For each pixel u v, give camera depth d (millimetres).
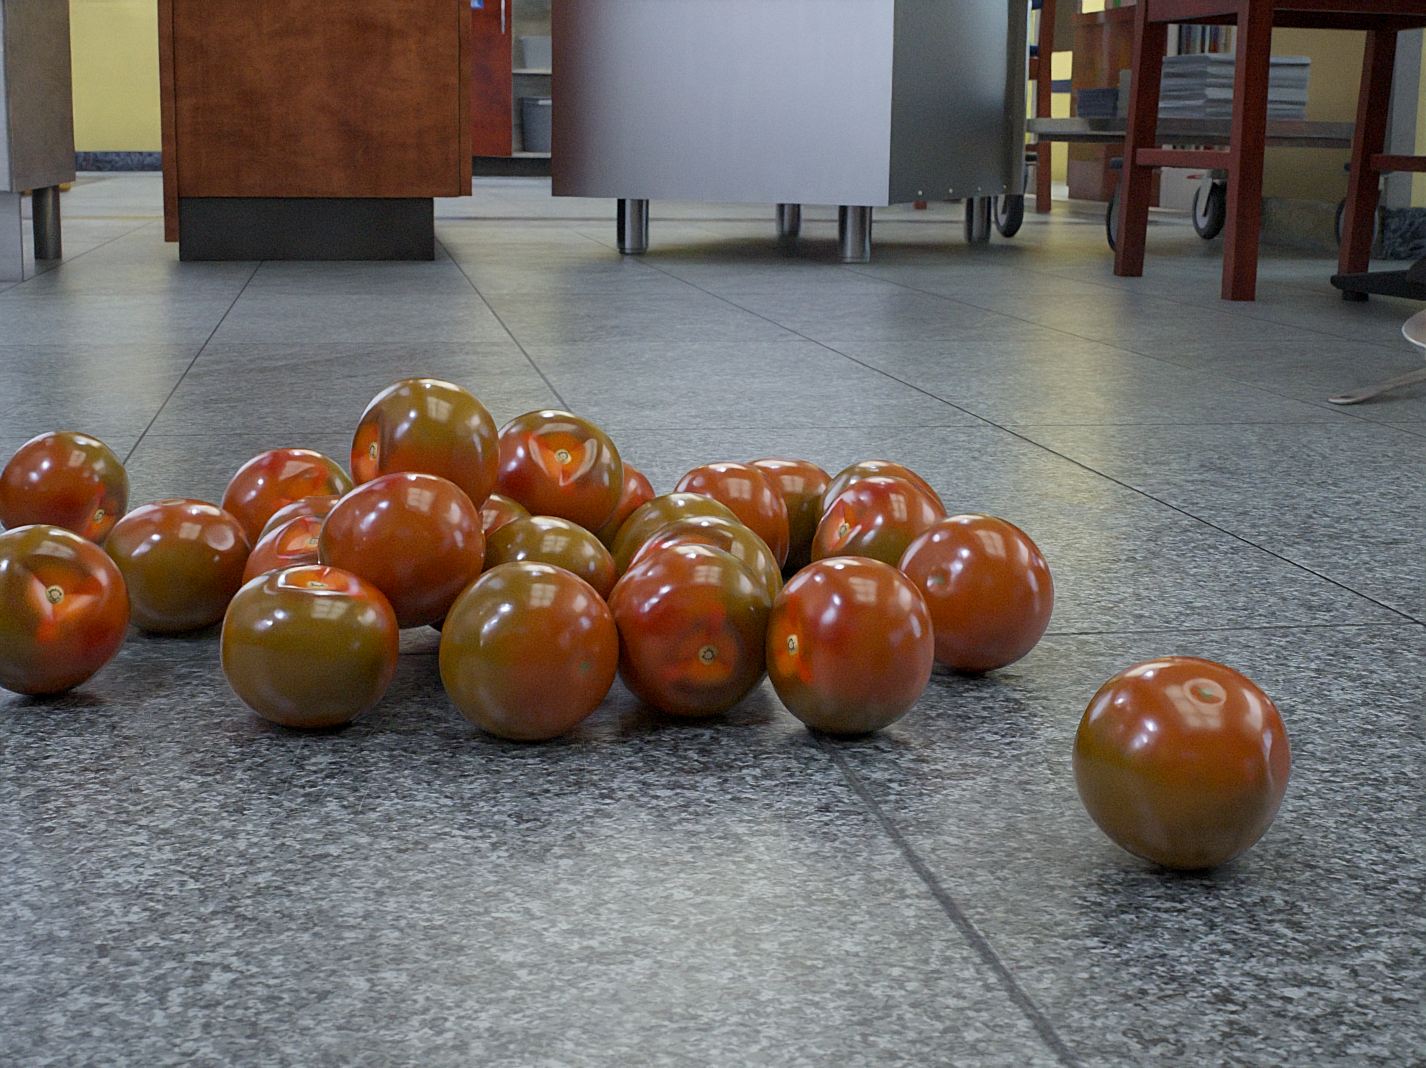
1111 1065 449
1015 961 506
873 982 493
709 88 3260
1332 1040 463
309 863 567
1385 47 3019
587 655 670
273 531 778
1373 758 678
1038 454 1323
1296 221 4001
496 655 659
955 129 3591
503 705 663
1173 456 1324
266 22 3073
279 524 823
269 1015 468
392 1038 458
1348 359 1944
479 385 1637
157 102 9444
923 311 2395
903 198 3338
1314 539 1053
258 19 3070
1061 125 3936
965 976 497
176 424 1400
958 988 490
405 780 641
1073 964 505
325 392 1581
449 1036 459
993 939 520
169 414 1449
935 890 554
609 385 1649
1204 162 2752
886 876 564
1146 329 2215
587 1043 457
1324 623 868
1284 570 975
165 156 3074
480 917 530
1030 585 754
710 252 3521
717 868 568
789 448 1332
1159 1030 467
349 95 3116
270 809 611
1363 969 503
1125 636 841
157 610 801
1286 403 1604
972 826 606
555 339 2008
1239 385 1718
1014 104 3967
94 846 577
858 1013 475
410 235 3183
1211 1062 451
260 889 547
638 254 3432
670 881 558
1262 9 2570
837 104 3182
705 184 3292
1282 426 1473
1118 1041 462
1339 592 929
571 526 761
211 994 479
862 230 3247
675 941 516
